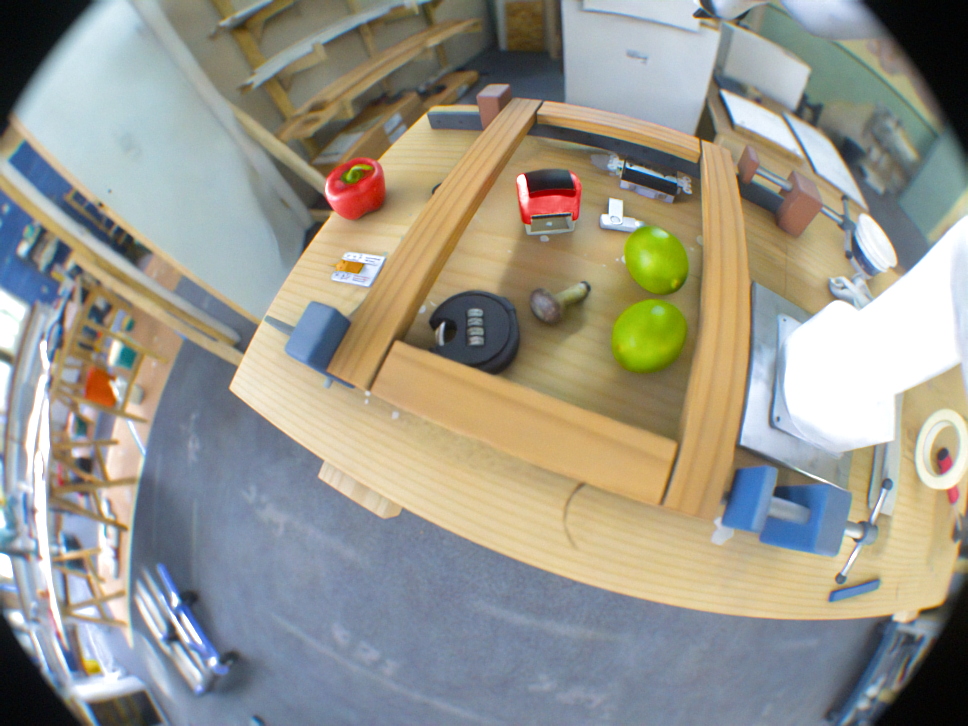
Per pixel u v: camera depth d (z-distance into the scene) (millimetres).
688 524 212
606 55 722
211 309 1503
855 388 131
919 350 61
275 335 347
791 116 628
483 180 291
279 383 323
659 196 316
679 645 648
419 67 1707
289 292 366
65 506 638
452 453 268
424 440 275
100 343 1579
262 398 321
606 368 269
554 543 230
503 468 257
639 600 748
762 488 143
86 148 220
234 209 939
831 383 146
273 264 1211
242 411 1212
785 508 143
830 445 175
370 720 679
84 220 1484
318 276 364
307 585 920
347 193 322
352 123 1430
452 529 247
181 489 1147
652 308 217
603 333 280
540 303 269
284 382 322
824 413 160
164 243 611
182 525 1079
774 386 220
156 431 1312
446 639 801
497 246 330
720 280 216
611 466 190
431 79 1793
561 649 734
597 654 704
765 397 221
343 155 1288
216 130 749
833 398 146
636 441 192
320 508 1015
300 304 354
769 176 242
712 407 188
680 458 183
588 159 360
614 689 633
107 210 376
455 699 704
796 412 195
